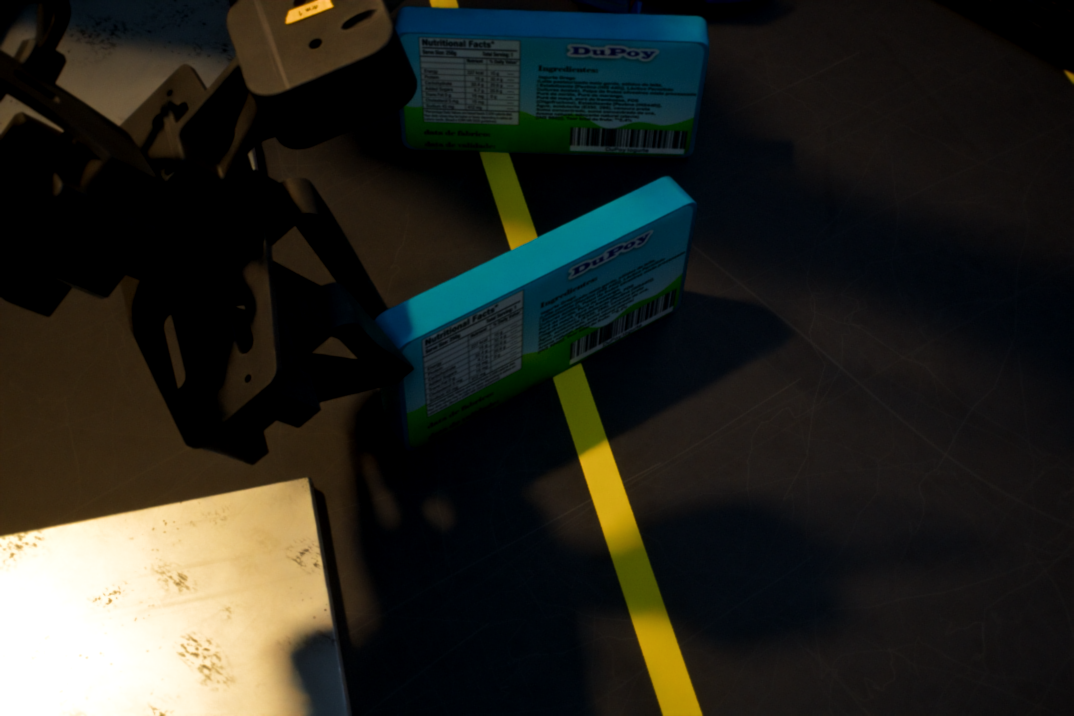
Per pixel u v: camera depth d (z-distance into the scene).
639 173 0.697
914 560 0.567
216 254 0.449
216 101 0.416
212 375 0.454
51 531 0.553
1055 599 0.558
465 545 0.565
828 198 0.690
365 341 0.478
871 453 0.598
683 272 0.619
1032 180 0.701
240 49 0.408
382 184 0.687
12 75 0.389
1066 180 0.702
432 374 0.557
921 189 0.695
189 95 0.487
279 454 0.589
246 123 0.414
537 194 0.686
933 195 0.693
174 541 0.551
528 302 0.561
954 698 0.531
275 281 0.461
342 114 0.409
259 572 0.544
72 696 0.511
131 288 0.471
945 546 0.571
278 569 0.545
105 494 0.575
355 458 0.589
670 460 0.593
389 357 0.506
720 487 0.585
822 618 0.550
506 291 0.547
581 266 0.565
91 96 0.705
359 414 0.603
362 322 0.477
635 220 0.573
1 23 0.731
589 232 0.568
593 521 0.573
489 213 0.677
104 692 0.513
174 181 0.419
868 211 0.685
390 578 0.555
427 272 0.653
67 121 0.390
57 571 0.542
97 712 0.508
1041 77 0.749
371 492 0.579
